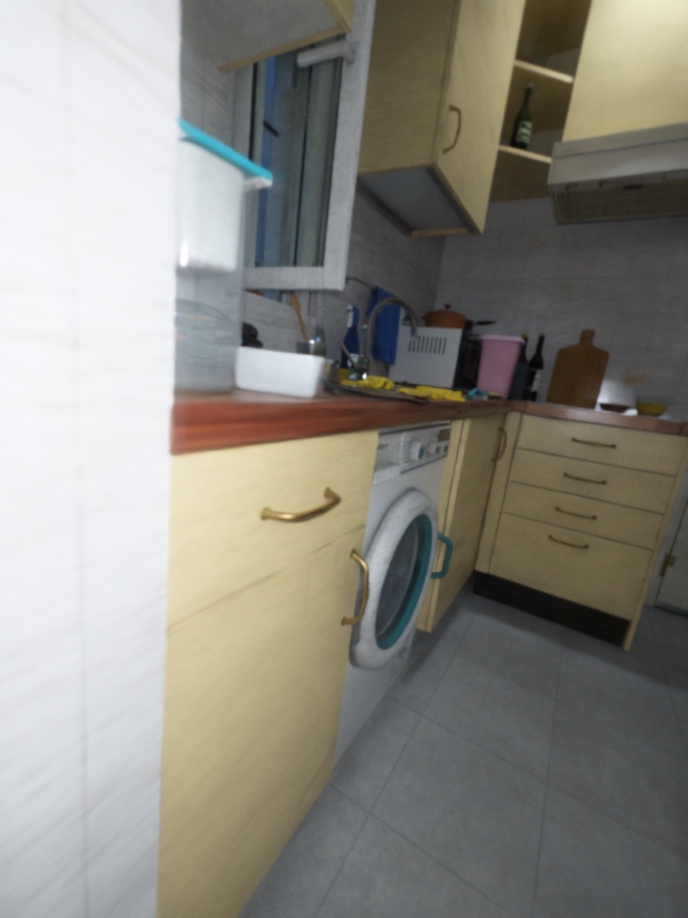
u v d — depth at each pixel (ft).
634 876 2.824
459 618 5.611
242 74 3.200
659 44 4.966
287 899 2.471
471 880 2.677
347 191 2.907
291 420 1.384
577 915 2.574
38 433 0.767
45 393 0.762
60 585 0.861
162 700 1.177
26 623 0.821
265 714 1.834
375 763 3.381
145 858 1.259
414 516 3.097
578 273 6.542
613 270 6.313
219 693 1.521
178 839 1.501
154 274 0.890
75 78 0.705
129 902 1.242
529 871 2.769
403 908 2.496
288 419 1.370
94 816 1.064
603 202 5.693
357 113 2.802
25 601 0.810
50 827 0.965
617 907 2.642
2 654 0.796
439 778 3.323
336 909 2.454
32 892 0.963
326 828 2.867
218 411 1.111
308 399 1.611
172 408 0.994
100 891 1.136
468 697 4.215
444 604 4.725
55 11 0.666
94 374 0.828
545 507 5.428
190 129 1.071
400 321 6.643
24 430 0.747
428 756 3.503
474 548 5.676
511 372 5.514
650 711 4.348
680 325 6.004
